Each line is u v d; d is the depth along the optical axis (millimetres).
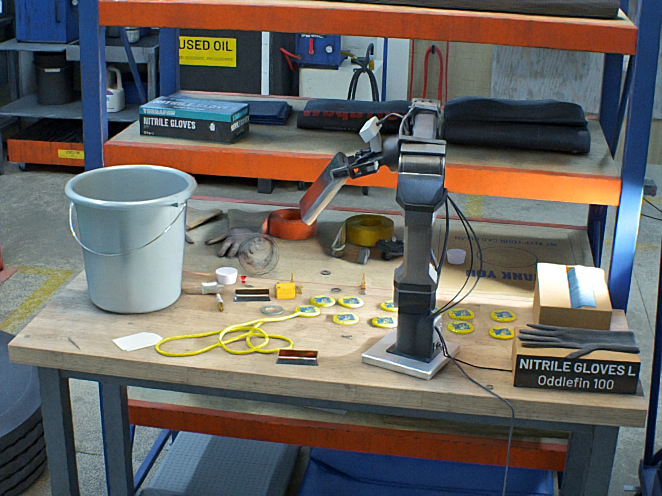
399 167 1810
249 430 2591
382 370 1997
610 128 2751
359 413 2628
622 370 1901
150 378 2017
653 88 2131
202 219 2826
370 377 1968
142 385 2088
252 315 2224
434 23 2169
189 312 2229
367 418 2604
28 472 3056
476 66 6239
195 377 1998
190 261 2568
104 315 2200
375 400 1948
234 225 2774
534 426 1969
